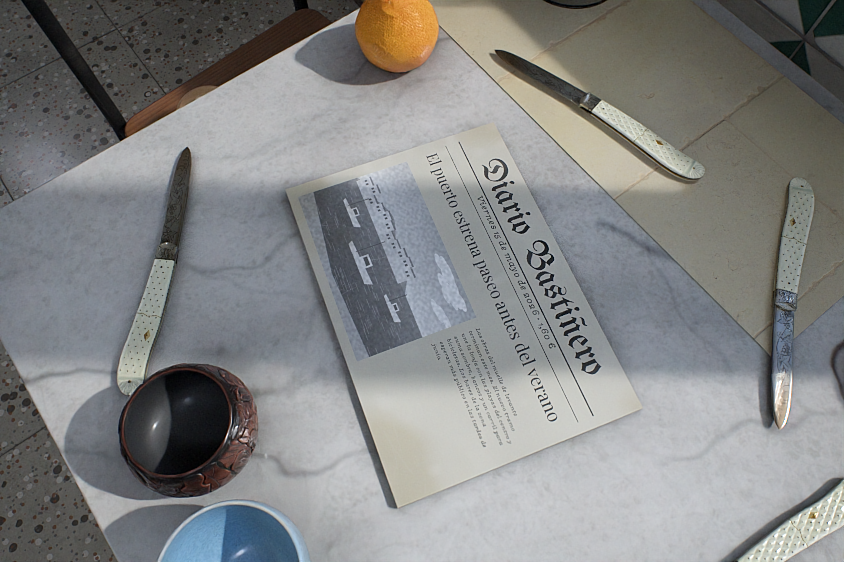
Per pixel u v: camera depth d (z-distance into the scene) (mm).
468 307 494
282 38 980
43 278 510
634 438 462
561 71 590
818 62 686
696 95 579
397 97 579
